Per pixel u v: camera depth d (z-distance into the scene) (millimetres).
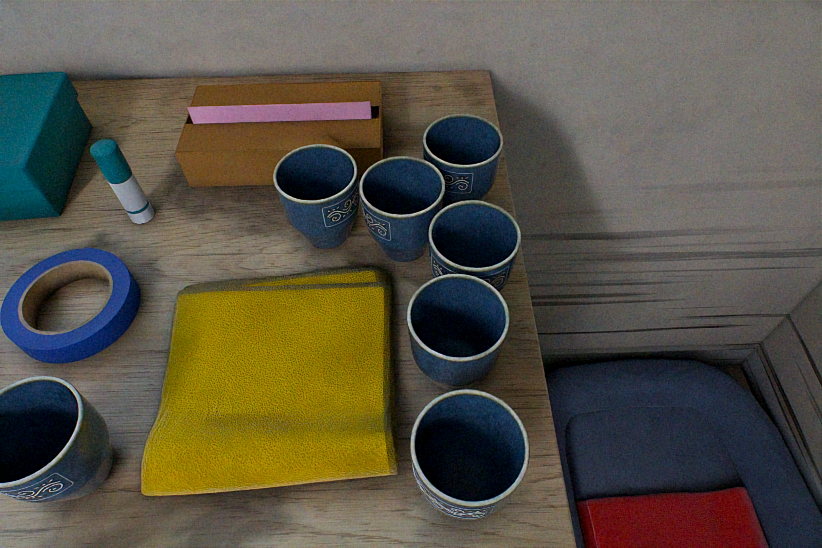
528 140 873
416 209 574
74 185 638
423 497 433
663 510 1205
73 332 495
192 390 475
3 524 425
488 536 416
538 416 469
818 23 729
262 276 559
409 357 504
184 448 430
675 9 709
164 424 454
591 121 846
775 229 1060
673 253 1112
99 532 421
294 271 562
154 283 556
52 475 372
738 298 1249
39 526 424
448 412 407
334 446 425
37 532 422
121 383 493
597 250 1098
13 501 435
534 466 445
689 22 723
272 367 487
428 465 423
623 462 1290
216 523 424
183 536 418
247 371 485
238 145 599
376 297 526
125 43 727
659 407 1367
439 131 574
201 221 603
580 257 1114
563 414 1287
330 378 478
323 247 573
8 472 407
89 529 422
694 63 772
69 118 646
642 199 986
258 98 646
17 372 500
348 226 551
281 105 606
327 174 571
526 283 550
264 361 490
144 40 724
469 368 419
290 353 494
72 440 375
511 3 697
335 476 427
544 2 697
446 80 744
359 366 483
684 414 1356
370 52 746
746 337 1391
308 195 582
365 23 713
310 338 503
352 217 546
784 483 1173
